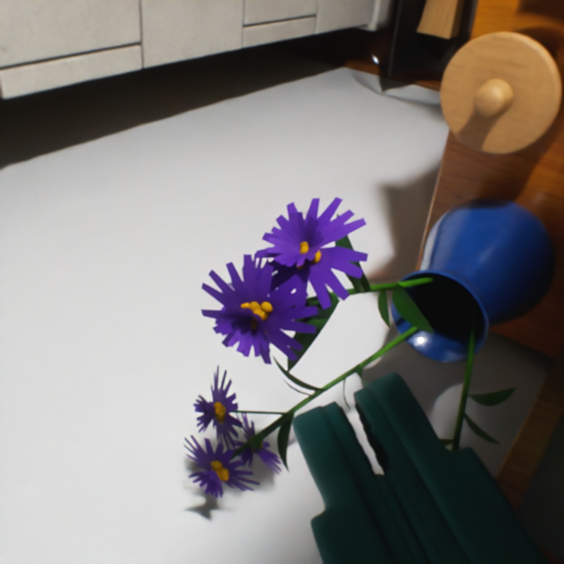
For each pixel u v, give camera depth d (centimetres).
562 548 36.2
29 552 36.1
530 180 47.4
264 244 70.9
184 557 36.8
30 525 37.7
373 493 10.0
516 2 42.3
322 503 40.9
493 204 43.9
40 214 73.3
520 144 37.8
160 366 51.6
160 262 65.9
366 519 9.5
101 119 104.5
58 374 49.8
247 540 38.1
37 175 83.0
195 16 90.3
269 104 118.6
